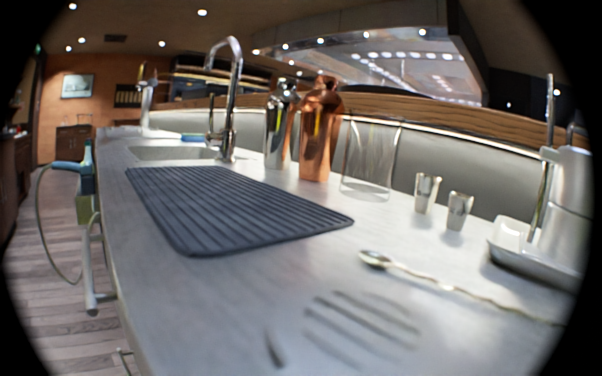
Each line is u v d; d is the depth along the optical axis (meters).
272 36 3.370
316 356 0.093
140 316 0.108
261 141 0.865
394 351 0.096
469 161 0.415
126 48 4.103
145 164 0.478
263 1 2.484
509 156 0.353
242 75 6.169
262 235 0.223
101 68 4.234
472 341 0.112
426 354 0.093
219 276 0.161
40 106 3.431
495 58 2.389
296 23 3.004
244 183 0.402
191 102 1.159
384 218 0.333
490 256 0.225
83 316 1.005
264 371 0.094
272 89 7.483
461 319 0.133
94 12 2.095
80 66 3.851
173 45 4.294
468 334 0.118
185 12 2.735
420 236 0.281
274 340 0.099
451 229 0.317
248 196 0.333
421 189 0.372
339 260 0.206
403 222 0.326
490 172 0.385
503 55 2.189
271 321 0.111
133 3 2.174
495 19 1.539
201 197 0.299
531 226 0.241
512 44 1.812
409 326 0.114
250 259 0.189
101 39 3.236
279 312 0.118
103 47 3.729
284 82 0.546
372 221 0.315
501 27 1.616
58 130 3.706
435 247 0.252
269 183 0.445
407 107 0.441
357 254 0.220
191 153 0.923
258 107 0.768
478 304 0.148
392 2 2.014
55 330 0.810
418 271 0.197
